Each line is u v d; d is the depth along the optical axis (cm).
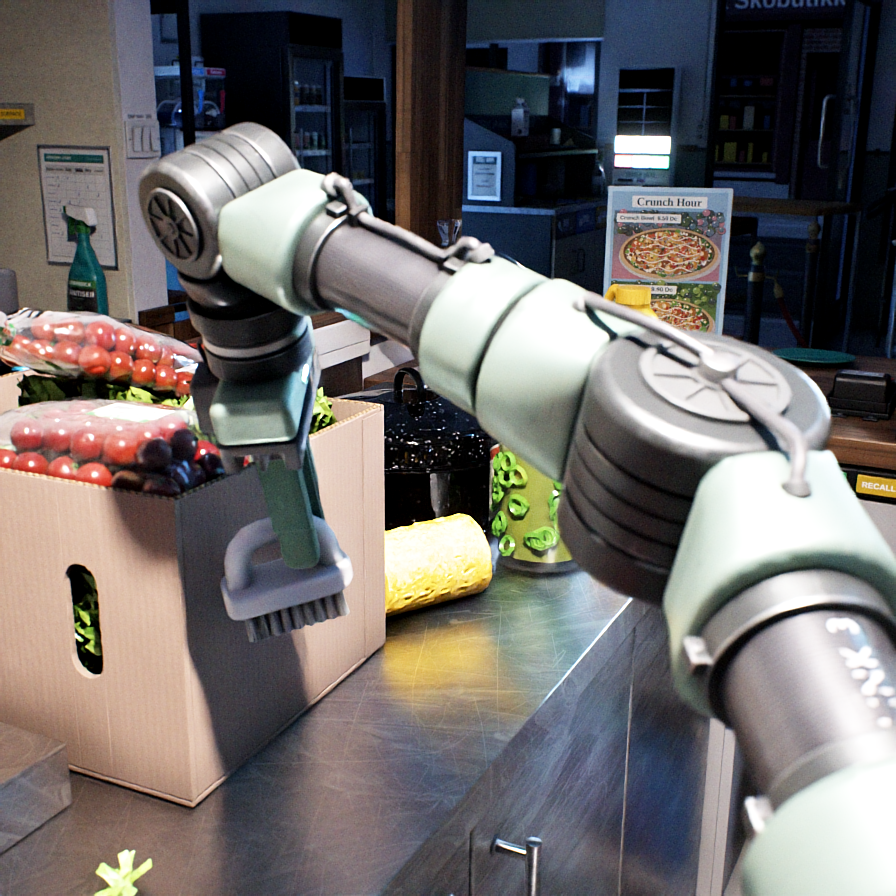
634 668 132.6
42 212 280.4
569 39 812.6
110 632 81.4
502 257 601.0
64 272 282.1
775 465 40.8
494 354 50.1
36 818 79.6
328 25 709.9
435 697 98.4
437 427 131.2
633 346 47.3
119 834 79.4
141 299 279.2
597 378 45.2
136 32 265.6
